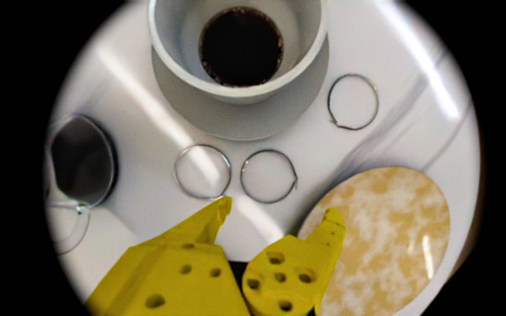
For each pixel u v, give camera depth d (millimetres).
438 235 187
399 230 192
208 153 167
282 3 120
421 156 184
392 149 180
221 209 114
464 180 195
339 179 181
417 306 225
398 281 200
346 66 162
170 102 140
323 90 165
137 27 142
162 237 80
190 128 162
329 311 192
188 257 54
